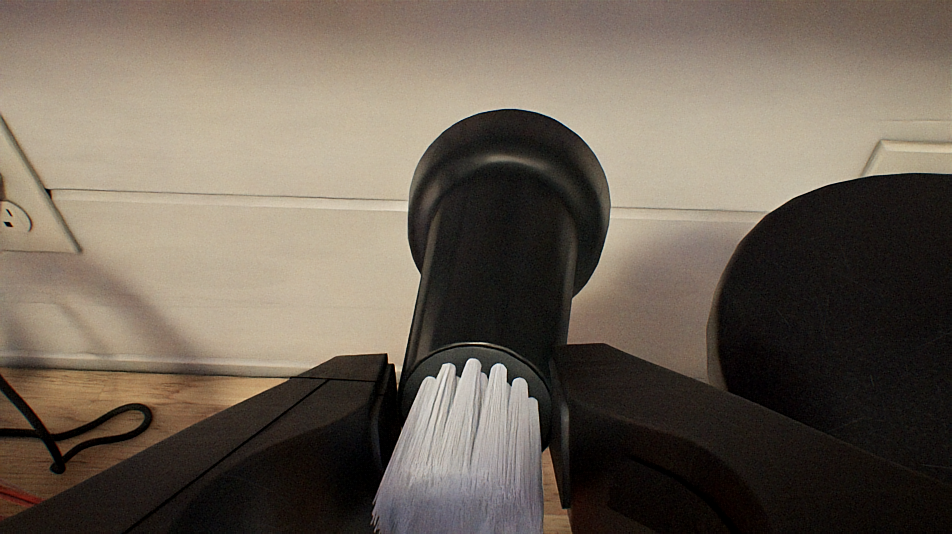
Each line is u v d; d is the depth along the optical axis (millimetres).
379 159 398
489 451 74
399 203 427
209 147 397
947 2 314
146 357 568
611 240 438
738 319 137
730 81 350
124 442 521
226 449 70
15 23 344
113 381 563
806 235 156
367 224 437
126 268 480
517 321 98
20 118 387
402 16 331
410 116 374
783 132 371
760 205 411
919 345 130
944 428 117
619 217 424
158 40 347
